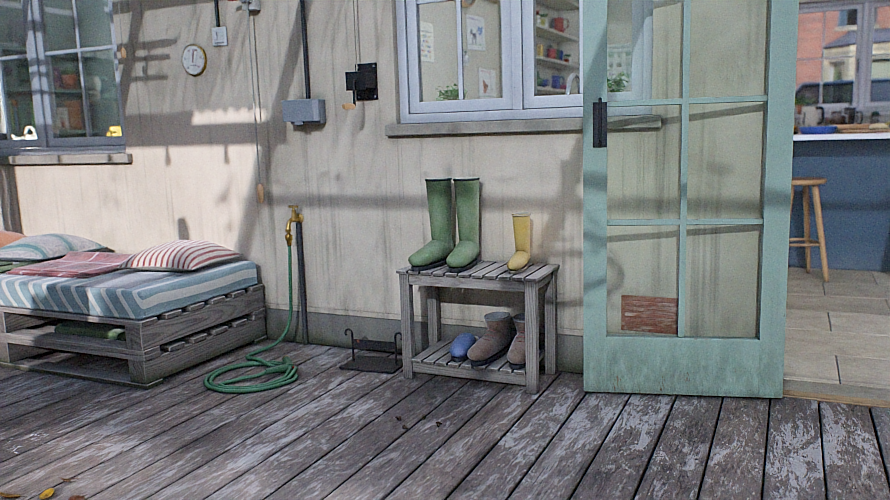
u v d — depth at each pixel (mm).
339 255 3511
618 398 2793
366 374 3165
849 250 4974
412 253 3343
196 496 2138
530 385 2861
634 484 2125
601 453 2332
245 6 3456
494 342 3005
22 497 2166
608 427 2529
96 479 2266
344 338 3566
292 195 3571
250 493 2146
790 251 5128
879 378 2915
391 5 3195
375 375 3149
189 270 3332
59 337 3286
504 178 3102
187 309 3264
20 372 3349
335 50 3346
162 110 3832
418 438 2490
